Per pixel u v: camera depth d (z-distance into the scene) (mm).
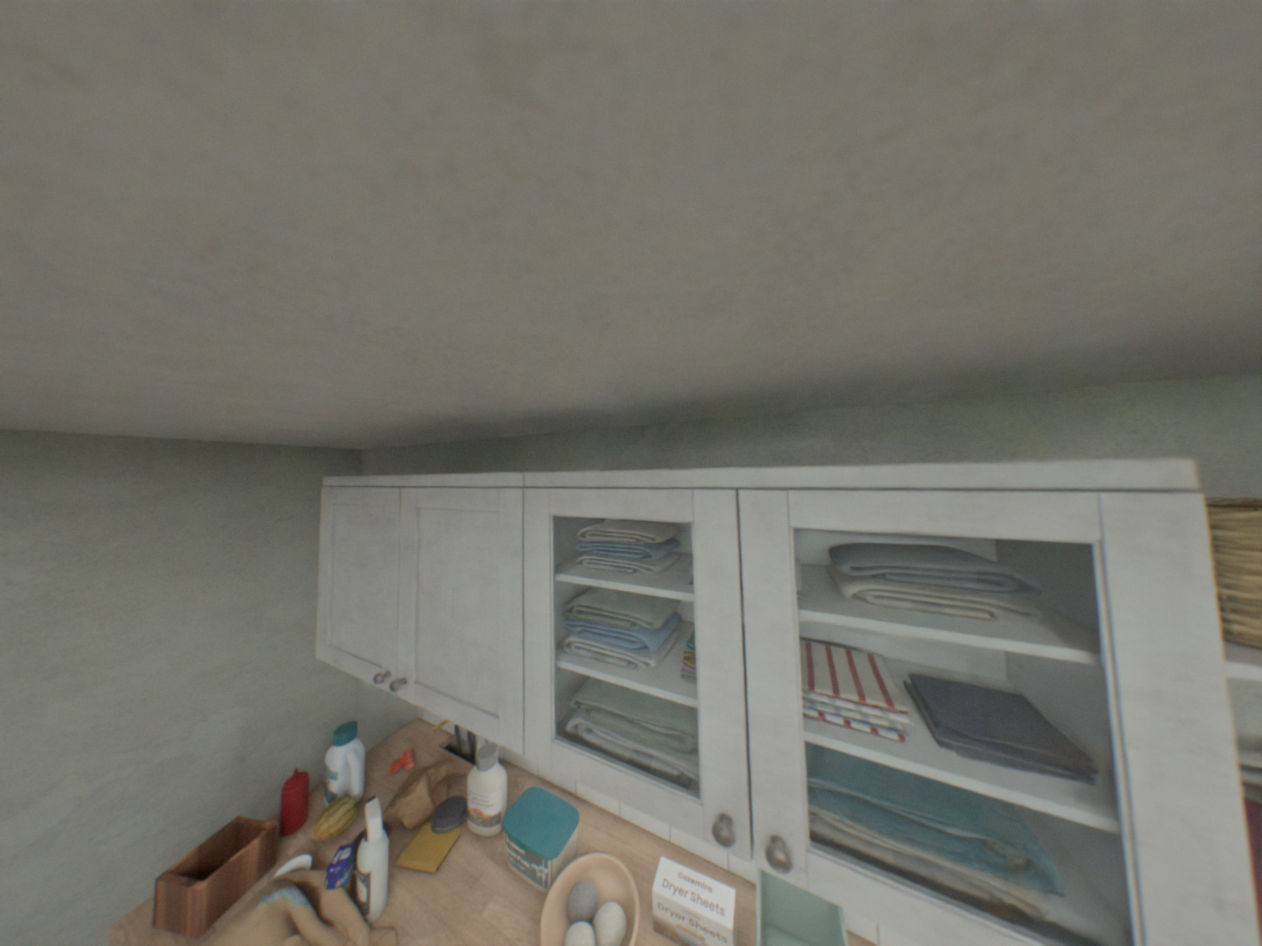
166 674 1045
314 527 1391
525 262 216
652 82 118
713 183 159
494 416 763
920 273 234
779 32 105
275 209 171
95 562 945
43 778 866
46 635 878
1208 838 300
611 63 112
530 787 895
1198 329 336
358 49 108
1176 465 318
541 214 177
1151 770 316
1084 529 341
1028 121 133
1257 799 476
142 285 236
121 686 973
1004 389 575
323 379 463
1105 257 219
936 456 648
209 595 1130
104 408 625
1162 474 322
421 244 198
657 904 673
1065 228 192
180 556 1079
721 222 184
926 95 123
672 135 137
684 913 652
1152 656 318
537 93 121
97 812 931
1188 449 516
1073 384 547
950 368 452
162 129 131
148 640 1018
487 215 177
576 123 131
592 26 103
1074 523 344
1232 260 224
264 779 1227
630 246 202
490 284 240
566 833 778
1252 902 289
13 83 116
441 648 777
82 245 195
